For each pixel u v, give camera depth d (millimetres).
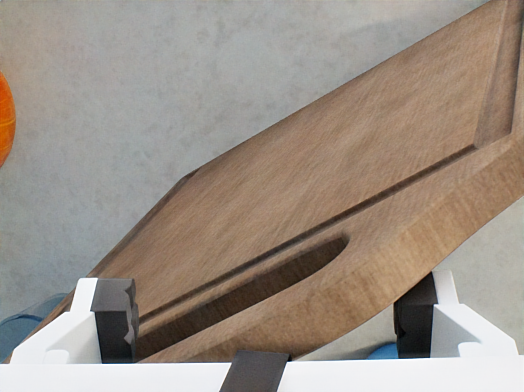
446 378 229
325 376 233
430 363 234
